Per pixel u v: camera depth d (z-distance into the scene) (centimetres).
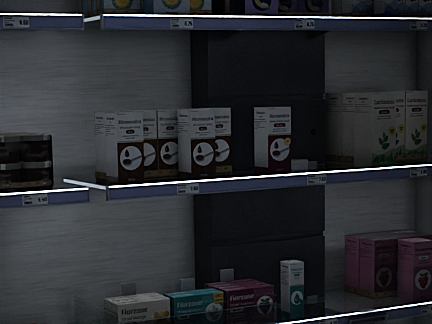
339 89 237.7
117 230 217.1
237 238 221.2
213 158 199.5
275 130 205.4
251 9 199.2
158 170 201.7
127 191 189.5
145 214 219.5
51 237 210.7
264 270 225.3
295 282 212.4
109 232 216.3
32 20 177.4
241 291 205.1
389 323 253.1
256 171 210.3
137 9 194.3
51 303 212.5
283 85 221.5
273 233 225.2
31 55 203.9
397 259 231.0
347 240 236.7
